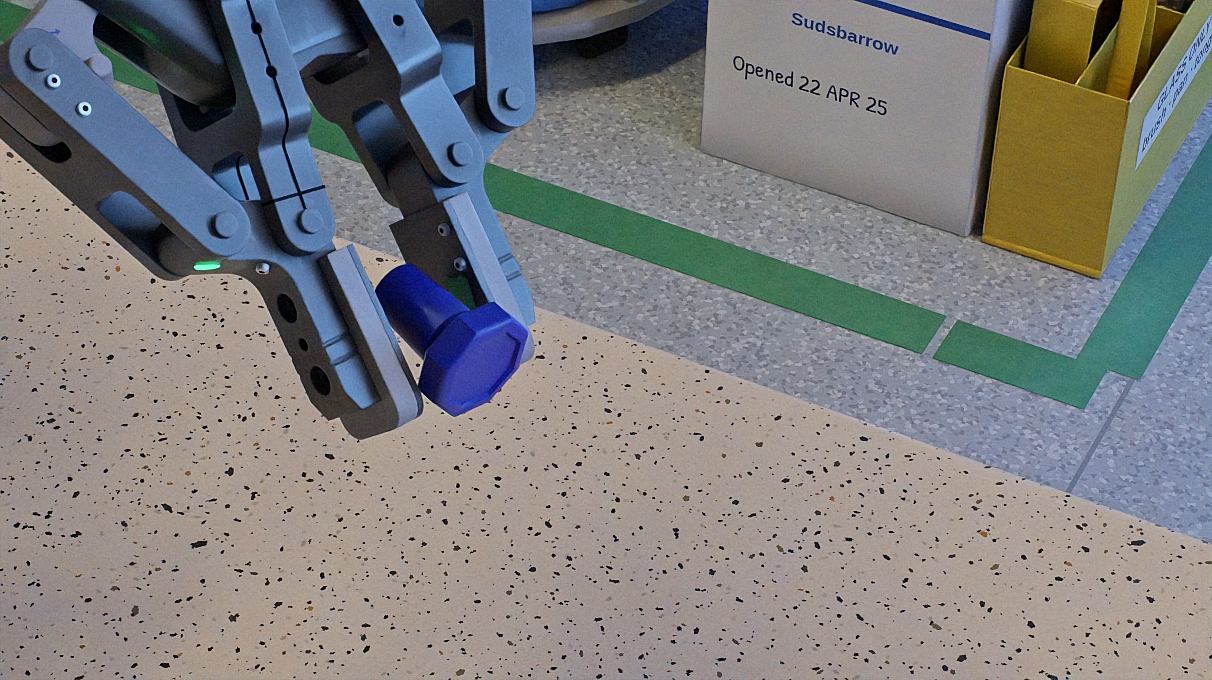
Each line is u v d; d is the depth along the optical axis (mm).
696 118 2359
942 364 2134
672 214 2263
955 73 2158
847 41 2188
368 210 2259
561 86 2389
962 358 2138
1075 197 2176
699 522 719
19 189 815
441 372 572
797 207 2273
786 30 2209
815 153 2268
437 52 588
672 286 2196
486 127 604
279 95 565
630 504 723
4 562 703
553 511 721
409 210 602
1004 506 725
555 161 2312
